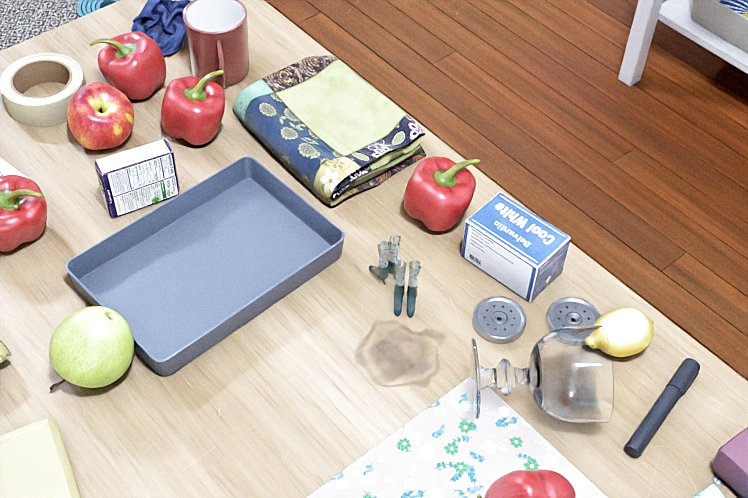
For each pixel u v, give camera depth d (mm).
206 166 1281
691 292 2120
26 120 1315
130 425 1039
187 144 1306
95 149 1280
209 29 1391
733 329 2061
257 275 1164
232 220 1218
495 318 1126
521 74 2562
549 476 931
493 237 1132
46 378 1073
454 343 1114
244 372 1083
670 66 2595
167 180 1220
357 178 1240
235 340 1110
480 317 1126
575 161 2365
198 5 1356
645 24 2404
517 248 1123
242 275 1163
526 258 1113
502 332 1114
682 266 2166
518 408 1062
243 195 1245
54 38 1438
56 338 1023
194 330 1112
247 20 1475
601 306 1152
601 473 1016
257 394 1066
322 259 1155
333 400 1063
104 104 1264
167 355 1090
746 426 1055
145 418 1044
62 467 987
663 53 2628
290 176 1273
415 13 2715
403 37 2648
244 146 1306
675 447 1037
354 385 1076
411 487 999
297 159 1241
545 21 2705
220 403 1058
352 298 1151
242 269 1169
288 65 1412
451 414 1054
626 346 1076
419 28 2674
